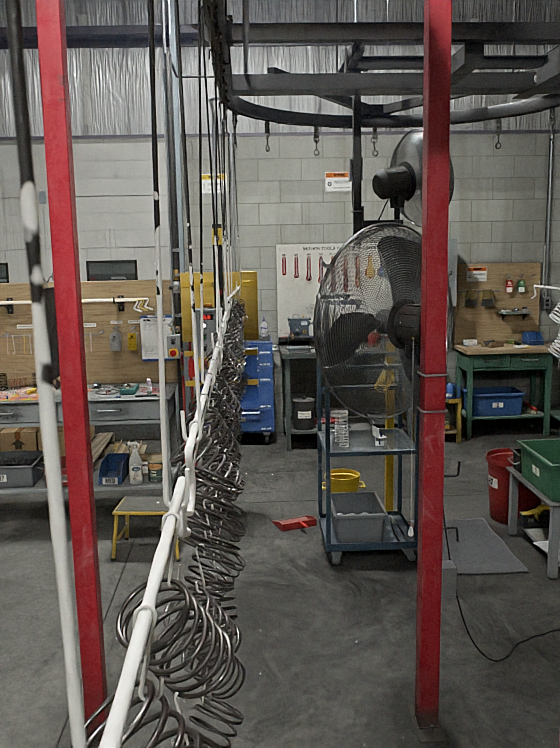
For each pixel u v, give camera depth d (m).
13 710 2.999
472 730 2.824
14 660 3.369
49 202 2.445
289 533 4.811
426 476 2.662
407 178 3.789
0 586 4.119
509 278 7.194
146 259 6.973
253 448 6.848
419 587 2.767
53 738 2.822
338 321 2.765
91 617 2.695
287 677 3.202
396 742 2.765
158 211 0.703
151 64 0.668
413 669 3.242
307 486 5.742
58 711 2.989
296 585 4.072
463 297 7.205
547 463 3.994
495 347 7.008
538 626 3.580
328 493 4.184
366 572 4.216
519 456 4.492
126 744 2.782
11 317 5.119
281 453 6.666
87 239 6.918
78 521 2.632
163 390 0.749
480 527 4.820
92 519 2.650
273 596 3.949
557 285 7.263
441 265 2.538
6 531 4.929
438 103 2.448
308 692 3.090
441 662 3.292
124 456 5.188
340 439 4.333
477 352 6.848
